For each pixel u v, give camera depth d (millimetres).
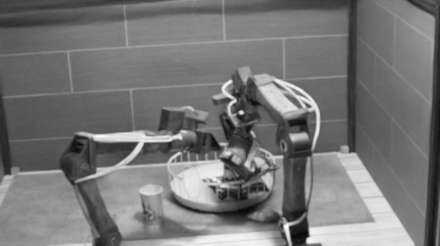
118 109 3196
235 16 3108
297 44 3164
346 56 3195
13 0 735
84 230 2716
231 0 3086
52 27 3067
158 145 2321
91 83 3153
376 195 2894
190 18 3098
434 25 2103
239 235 2642
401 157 2614
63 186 3093
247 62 3173
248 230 2669
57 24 3065
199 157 3290
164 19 3091
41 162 3245
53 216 2832
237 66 3175
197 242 2606
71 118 3194
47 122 3191
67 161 2167
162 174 3172
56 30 3072
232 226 2704
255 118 2541
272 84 2366
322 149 3319
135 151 2203
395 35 2590
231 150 2551
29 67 3112
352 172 3112
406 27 2460
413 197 2501
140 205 2897
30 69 3115
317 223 2695
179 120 2357
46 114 3180
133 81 3163
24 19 3048
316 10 3124
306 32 3150
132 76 3156
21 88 3137
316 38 3161
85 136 2160
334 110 3267
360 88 3140
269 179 2848
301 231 2341
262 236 2627
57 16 3055
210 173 3122
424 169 2370
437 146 2198
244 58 3167
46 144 3222
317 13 3128
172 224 2737
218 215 2791
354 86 3208
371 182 3009
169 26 3102
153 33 3106
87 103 3178
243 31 3130
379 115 2870
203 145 2427
